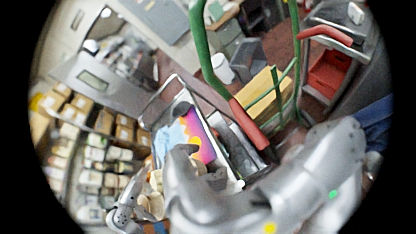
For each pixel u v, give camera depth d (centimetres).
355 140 6.0
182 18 141.5
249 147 96.9
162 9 121.6
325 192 5.0
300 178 6.7
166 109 71.1
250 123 21.5
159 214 26.4
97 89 106.1
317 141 9.9
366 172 26.8
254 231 5.1
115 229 11.9
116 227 12.1
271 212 6.0
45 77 79.8
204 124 49.2
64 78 67.7
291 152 9.3
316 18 34.7
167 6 121.7
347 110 38.4
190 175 12.2
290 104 72.3
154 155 57.6
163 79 337.0
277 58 142.9
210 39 177.4
